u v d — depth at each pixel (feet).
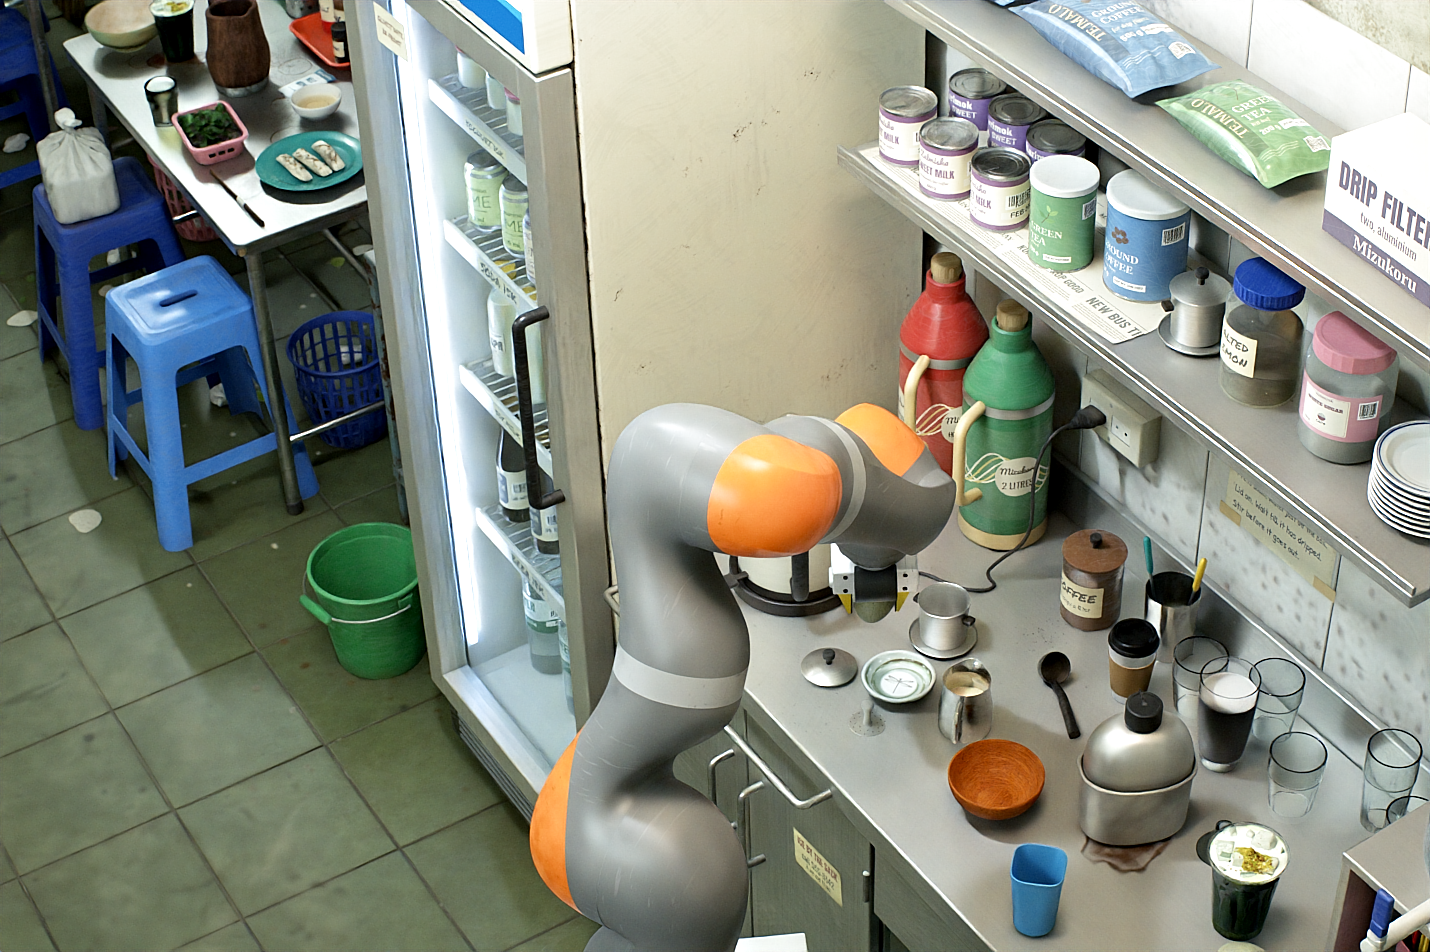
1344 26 8.717
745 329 11.225
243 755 14.475
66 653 15.218
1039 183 9.671
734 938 8.606
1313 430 8.834
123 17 16.958
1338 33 8.759
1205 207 8.534
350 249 18.672
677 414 8.096
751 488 7.905
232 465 15.924
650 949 8.489
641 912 8.367
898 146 10.459
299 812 14.100
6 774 14.392
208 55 16.047
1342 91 8.856
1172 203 9.478
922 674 10.631
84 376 16.823
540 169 10.153
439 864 13.757
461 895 13.572
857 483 8.641
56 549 16.015
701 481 7.948
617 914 8.415
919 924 10.027
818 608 10.984
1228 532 10.484
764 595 11.023
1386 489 8.464
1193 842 9.854
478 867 13.732
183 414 17.120
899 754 10.314
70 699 14.891
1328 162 8.568
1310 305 9.465
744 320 11.192
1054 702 10.520
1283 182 8.626
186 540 15.957
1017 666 10.703
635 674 8.223
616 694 8.310
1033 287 9.792
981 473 11.077
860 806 10.089
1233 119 8.660
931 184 10.277
